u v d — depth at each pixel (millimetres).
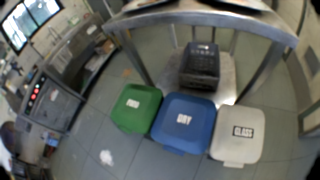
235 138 325
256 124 316
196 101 471
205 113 426
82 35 1084
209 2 235
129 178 706
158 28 1986
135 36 2045
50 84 834
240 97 467
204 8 208
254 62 989
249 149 275
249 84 374
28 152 587
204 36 1484
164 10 250
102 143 963
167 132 427
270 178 287
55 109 917
